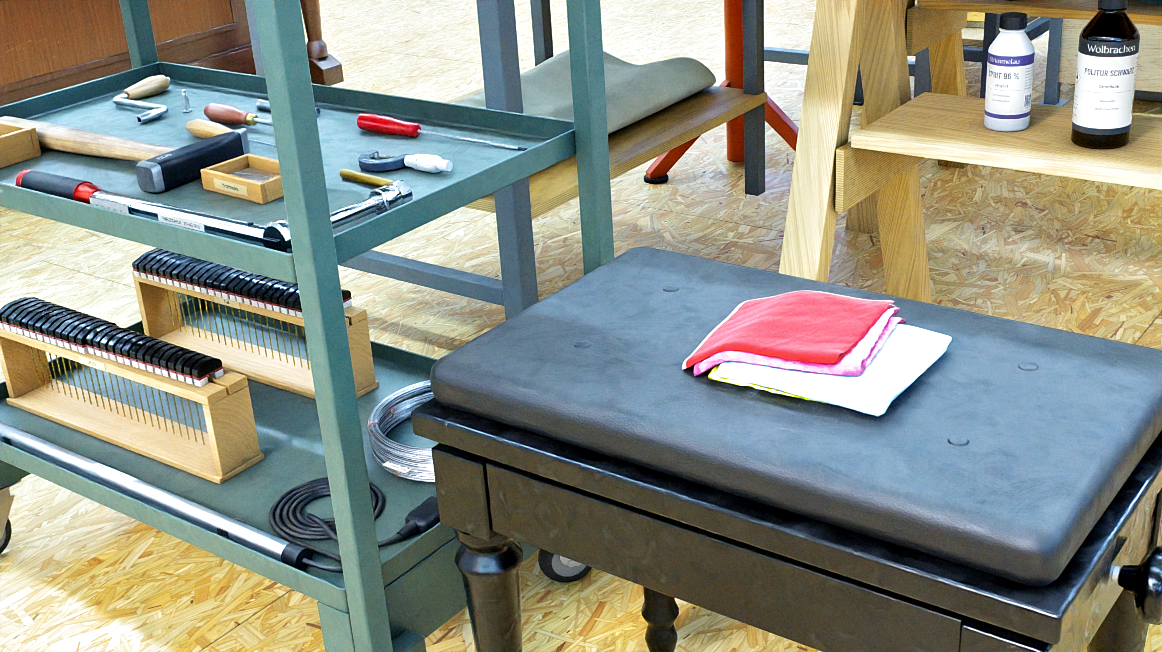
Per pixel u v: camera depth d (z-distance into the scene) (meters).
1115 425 1.023
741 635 1.616
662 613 1.555
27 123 1.668
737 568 1.070
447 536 1.470
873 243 2.706
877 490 0.968
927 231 2.745
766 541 1.023
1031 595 0.918
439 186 1.438
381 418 1.678
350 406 1.272
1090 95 1.740
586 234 1.548
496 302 2.189
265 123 1.664
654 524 1.106
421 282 2.277
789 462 1.008
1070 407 1.052
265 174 1.483
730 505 1.042
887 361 1.100
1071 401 1.060
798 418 1.063
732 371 1.110
